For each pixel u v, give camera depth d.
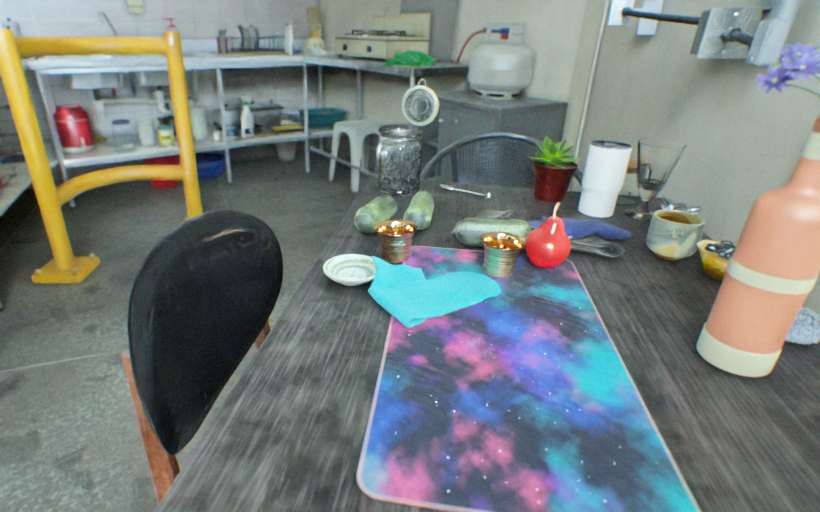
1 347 1.788
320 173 3.959
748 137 0.978
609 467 0.456
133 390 0.545
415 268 0.823
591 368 0.591
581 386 0.560
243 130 3.644
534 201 1.168
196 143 3.463
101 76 3.061
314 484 0.438
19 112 1.967
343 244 0.923
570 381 0.568
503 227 0.883
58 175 3.579
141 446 1.377
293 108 4.377
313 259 2.505
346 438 0.488
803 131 0.830
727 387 0.565
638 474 0.450
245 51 3.577
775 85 0.476
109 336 1.861
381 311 0.708
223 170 4.012
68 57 3.204
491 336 0.650
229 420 0.508
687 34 1.289
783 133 0.878
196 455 0.465
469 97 2.449
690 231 0.834
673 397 0.548
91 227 2.859
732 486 0.442
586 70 2.236
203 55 3.520
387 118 3.674
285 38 3.574
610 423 0.508
